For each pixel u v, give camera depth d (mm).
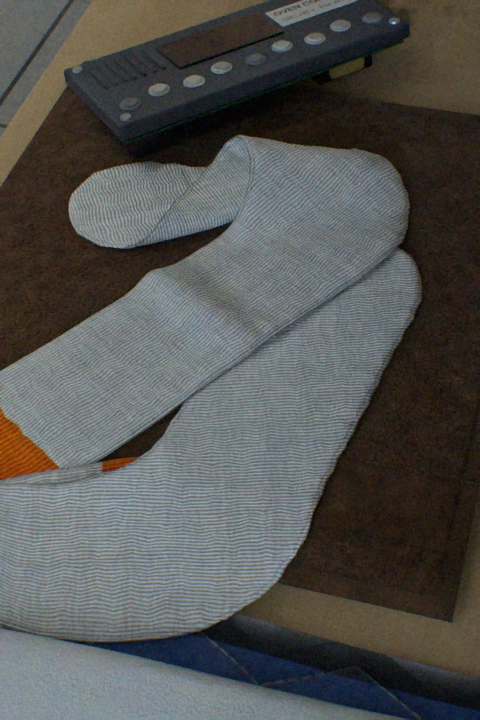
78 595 513
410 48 791
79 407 588
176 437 572
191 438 572
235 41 743
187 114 701
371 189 682
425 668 491
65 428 580
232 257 654
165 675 465
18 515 542
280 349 608
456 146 715
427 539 534
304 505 545
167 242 669
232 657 498
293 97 753
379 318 620
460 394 588
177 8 833
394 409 584
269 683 489
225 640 503
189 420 580
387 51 789
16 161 728
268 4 777
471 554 533
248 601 514
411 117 735
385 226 664
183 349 610
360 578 522
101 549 527
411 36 800
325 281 635
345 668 493
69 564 524
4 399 593
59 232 678
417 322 621
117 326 623
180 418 581
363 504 547
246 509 544
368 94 759
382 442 571
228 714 454
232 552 529
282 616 516
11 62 1152
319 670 492
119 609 509
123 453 572
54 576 520
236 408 584
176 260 659
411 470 559
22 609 507
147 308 630
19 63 1150
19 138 743
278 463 561
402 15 817
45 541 534
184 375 598
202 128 724
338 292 632
